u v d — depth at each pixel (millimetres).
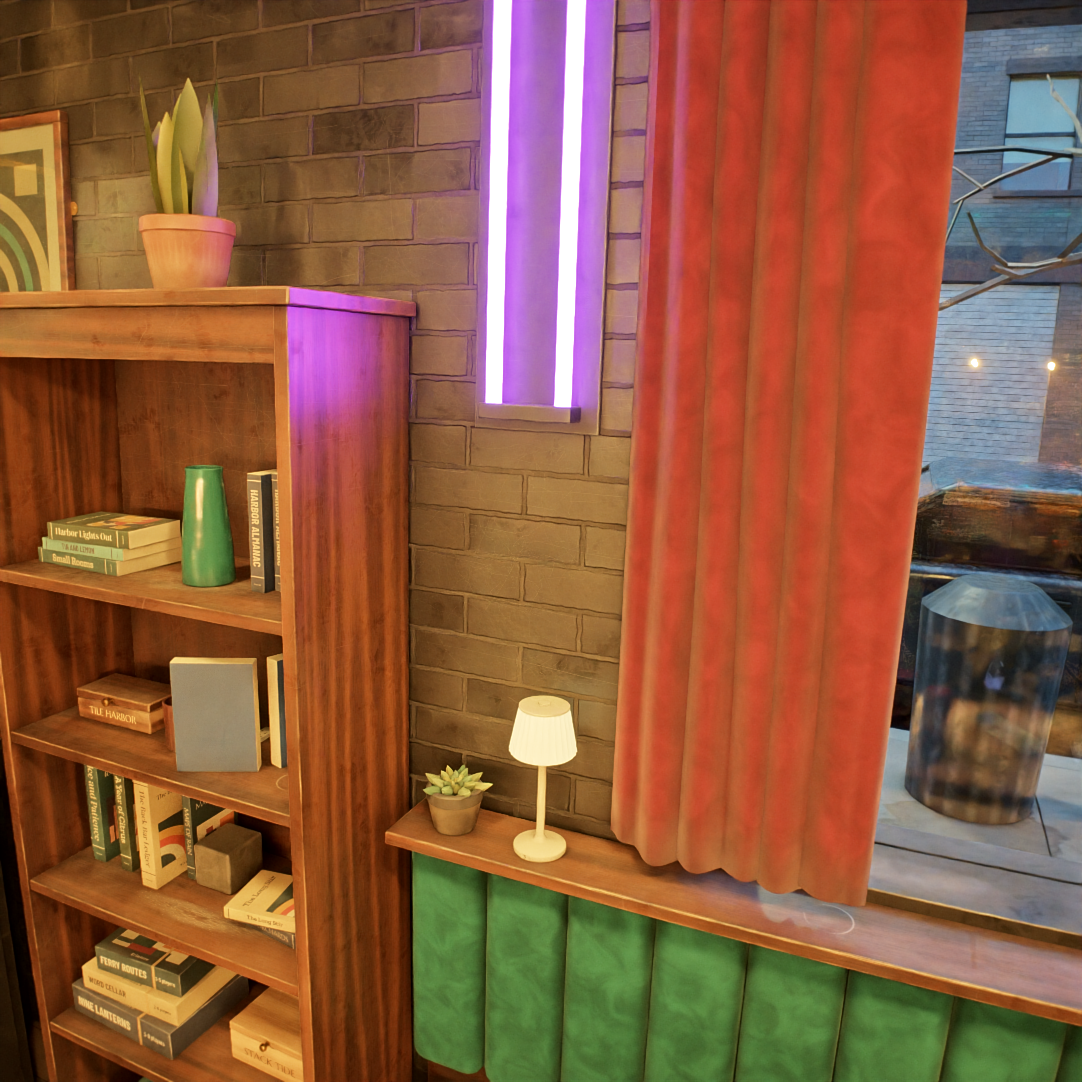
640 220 1309
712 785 1316
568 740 1406
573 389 1387
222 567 1483
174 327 1286
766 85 1126
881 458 1143
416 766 1658
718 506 1227
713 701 1283
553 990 1506
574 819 1542
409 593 1593
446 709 1607
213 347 1263
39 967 1729
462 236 1427
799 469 1178
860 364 1122
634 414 1307
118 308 1324
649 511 1308
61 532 1566
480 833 1518
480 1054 1613
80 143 1717
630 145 1294
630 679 1366
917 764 3773
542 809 1455
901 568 1163
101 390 1733
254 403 1631
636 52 1266
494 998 1551
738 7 1102
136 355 1326
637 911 1344
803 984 1310
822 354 1132
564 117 1276
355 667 1450
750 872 1312
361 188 1484
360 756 1493
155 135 1378
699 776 1308
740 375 1200
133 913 1606
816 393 1143
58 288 1796
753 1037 1361
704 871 1346
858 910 1324
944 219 1073
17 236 1818
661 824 1352
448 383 1486
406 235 1467
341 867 1473
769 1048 1352
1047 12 1178
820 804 1258
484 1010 1601
